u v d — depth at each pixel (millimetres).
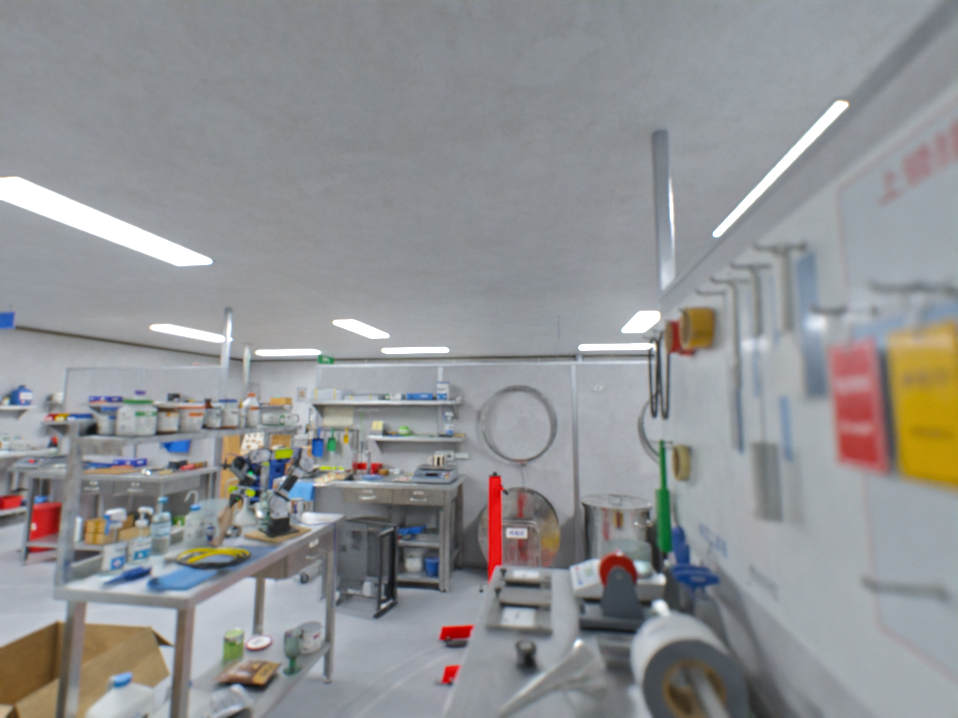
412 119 1574
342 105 1502
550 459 3953
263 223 2483
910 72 469
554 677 835
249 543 1939
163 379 4662
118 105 1505
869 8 1130
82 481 3964
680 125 1604
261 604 2416
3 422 5621
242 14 1152
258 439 6876
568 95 1450
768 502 697
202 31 1205
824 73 1351
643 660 720
